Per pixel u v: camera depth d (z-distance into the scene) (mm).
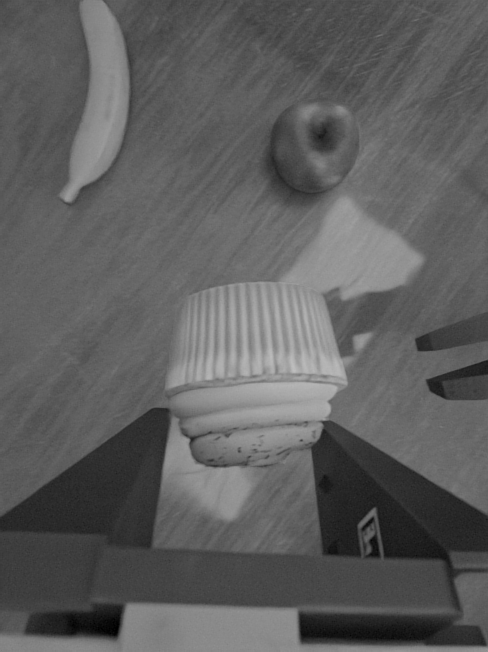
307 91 388
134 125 381
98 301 378
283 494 383
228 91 385
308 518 384
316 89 389
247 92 386
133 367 379
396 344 389
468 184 394
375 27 392
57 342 376
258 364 125
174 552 61
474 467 391
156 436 122
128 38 382
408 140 392
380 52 392
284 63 388
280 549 382
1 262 375
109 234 379
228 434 128
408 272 391
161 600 56
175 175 382
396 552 88
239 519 381
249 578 60
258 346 127
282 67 388
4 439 373
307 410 131
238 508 381
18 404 374
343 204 389
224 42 386
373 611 58
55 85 379
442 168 393
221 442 129
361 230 389
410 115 392
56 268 377
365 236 389
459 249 393
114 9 382
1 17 377
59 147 378
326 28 390
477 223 394
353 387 387
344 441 134
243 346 127
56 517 70
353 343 387
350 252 388
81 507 74
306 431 133
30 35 378
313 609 58
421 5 394
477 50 396
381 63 392
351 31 391
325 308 148
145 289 380
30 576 61
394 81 392
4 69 377
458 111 395
